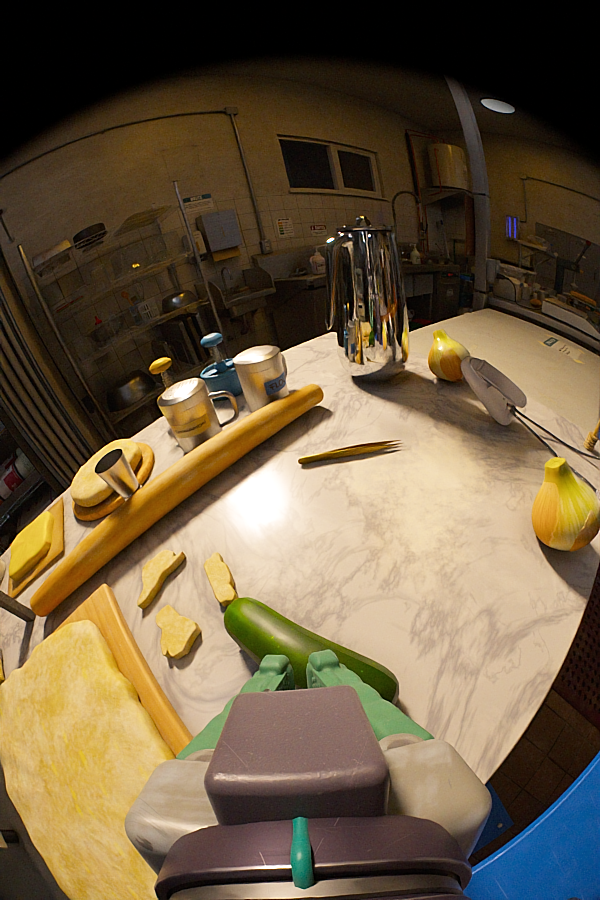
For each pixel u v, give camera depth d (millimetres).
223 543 306
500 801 585
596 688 692
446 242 2407
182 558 298
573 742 616
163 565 288
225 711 116
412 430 365
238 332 2048
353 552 275
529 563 233
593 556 217
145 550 319
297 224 1586
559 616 197
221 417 459
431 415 380
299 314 1844
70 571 275
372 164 1280
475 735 164
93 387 1557
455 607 227
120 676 204
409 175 1474
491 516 271
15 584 325
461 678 193
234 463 379
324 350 570
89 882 70
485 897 81
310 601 254
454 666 200
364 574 260
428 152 1087
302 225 1613
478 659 198
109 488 363
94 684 191
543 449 314
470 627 214
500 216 1584
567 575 215
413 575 251
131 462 383
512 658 190
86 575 289
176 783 52
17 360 716
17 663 249
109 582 301
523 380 487
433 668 203
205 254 1359
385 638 224
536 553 237
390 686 168
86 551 283
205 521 328
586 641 824
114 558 321
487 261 723
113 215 800
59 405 991
